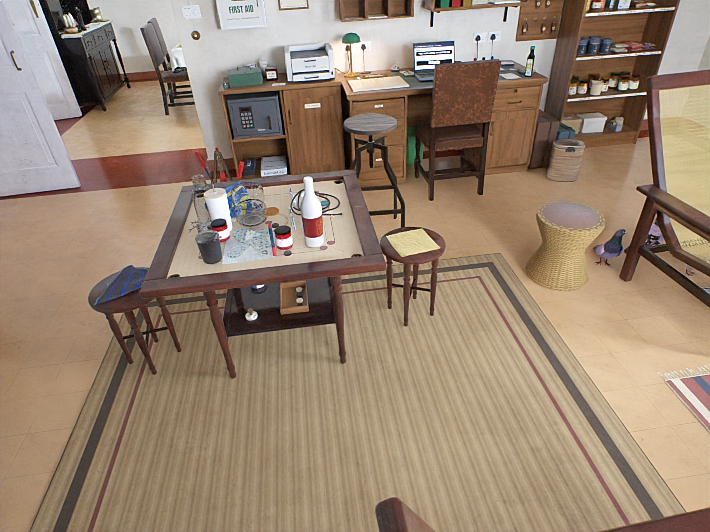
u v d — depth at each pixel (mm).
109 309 1925
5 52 3403
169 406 2043
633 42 3866
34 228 3472
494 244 3001
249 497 1688
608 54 3804
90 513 1666
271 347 2315
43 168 3893
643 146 4222
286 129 3647
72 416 2030
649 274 2667
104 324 2528
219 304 2615
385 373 2141
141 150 4748
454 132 3427
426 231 2318
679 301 2465
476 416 1927
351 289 2672
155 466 1807
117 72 6635
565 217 2470
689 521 1023
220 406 2030
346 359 2225
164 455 1845
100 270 2966
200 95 3840
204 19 3537
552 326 2344
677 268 2702
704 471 1695
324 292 2277
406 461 1775
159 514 1652
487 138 3355
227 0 3368
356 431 1895
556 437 1830
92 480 1771
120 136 5147
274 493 1696
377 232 3193
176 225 1996
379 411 1970
